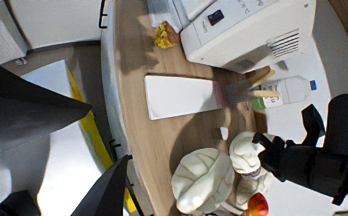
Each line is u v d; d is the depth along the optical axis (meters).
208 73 0.293
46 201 0.094
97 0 0.465
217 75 0.316
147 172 0.173
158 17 0.227
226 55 0.220
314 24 0.153
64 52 0.723
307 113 0.116
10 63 0.374
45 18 0.354
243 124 0.368
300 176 0.080
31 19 0.276
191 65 0.261
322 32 0.139
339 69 0.125
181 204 0.134
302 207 0.233
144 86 0.192
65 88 0.149
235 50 0.199
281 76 0.333
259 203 0.185
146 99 0.191
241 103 0.379
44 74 0.126
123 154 0.423
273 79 0.364
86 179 0.148
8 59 0.291
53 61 0.664
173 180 0.161
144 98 0.189
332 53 0.133
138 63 0.191
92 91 0.863
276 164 0.134
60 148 0.134
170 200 0.186
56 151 0.129
